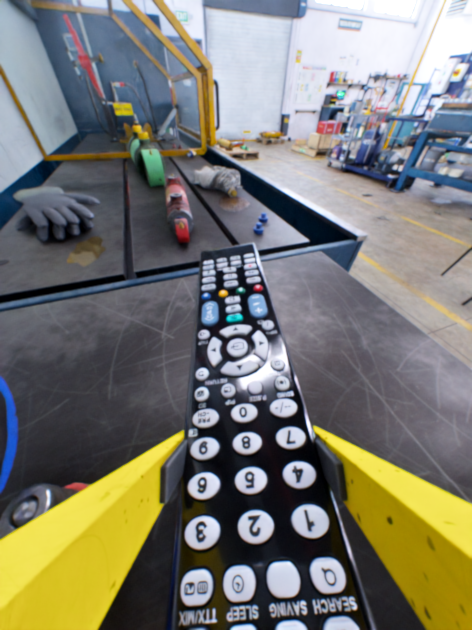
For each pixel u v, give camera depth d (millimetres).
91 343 170
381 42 6935
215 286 142
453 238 2336
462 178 2805
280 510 60
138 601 83
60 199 453
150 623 80
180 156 1027
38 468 112
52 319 187
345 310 200
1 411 89
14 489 106
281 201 618
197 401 87
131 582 86
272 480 65
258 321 113
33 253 380
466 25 6208
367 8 6293
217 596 51
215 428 78
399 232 2428
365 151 3968
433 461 117
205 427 79
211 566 55
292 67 6605
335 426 129
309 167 4716
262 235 443
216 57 5904
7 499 104
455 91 3009
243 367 92
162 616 81
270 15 5731
